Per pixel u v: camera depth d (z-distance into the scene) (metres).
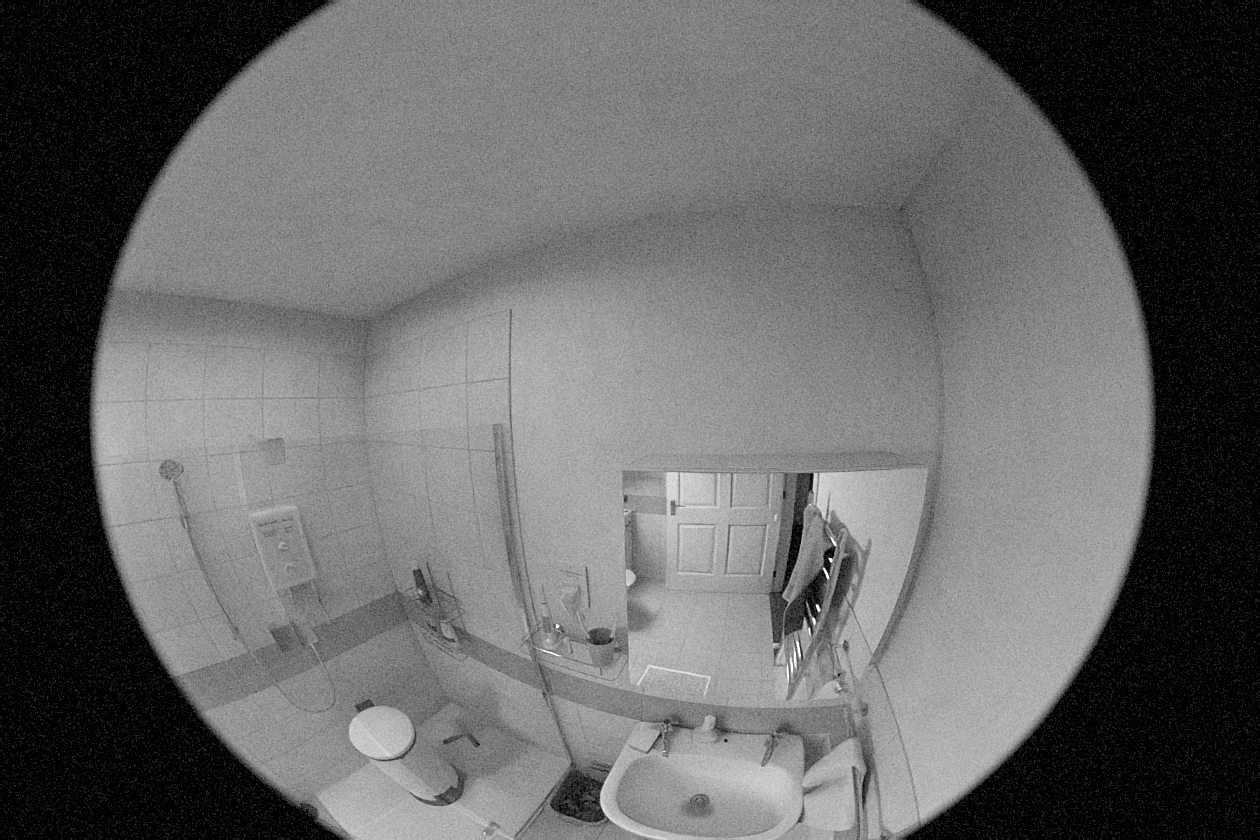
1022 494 0.171
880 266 0.436
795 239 0.498
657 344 0.613
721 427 0.575
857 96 0.166
